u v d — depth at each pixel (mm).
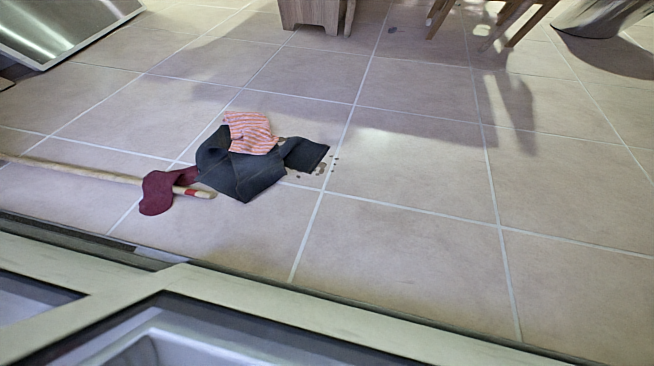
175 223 359
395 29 792
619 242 352
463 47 755
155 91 574
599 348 271
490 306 296
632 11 701
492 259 333
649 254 341
